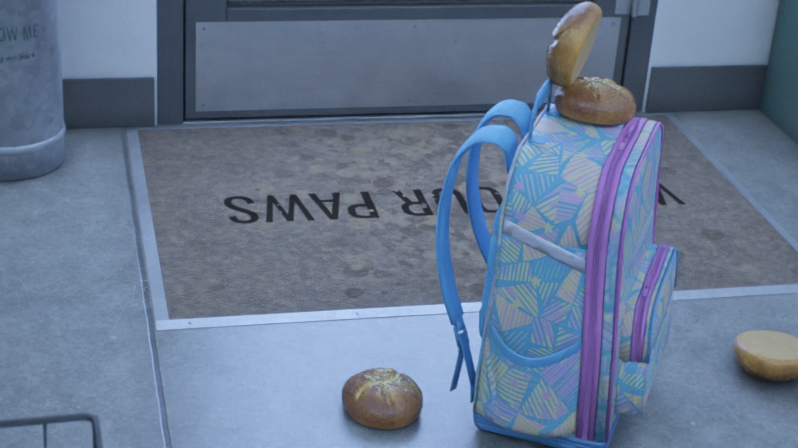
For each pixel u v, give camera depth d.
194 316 2.222
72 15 2.728
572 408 1.931
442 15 2.895
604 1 2.959
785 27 3.009
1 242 2.399
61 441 1.929
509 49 2.959
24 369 2.073
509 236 1.864
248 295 2.288
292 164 2.728
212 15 2.792
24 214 2.492
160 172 2.661
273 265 2.379
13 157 2.579
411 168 2.747
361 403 1.994
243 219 2.517
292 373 2.109
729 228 2.609
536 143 1.887
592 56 3.007
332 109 2.933
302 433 1.980
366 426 2.004
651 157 1.935
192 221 2.498
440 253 1.959
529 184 1.842
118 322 2.202
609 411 1.923
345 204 2.594
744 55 3.081
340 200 2.607
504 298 1.902
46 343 2.137
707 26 3.031
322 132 2.869
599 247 1.831
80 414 1.120
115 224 2.481
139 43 2.780
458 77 2.961
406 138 2.869
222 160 2.724
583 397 1.924
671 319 2.318
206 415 2.003
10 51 2.494
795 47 2.972
